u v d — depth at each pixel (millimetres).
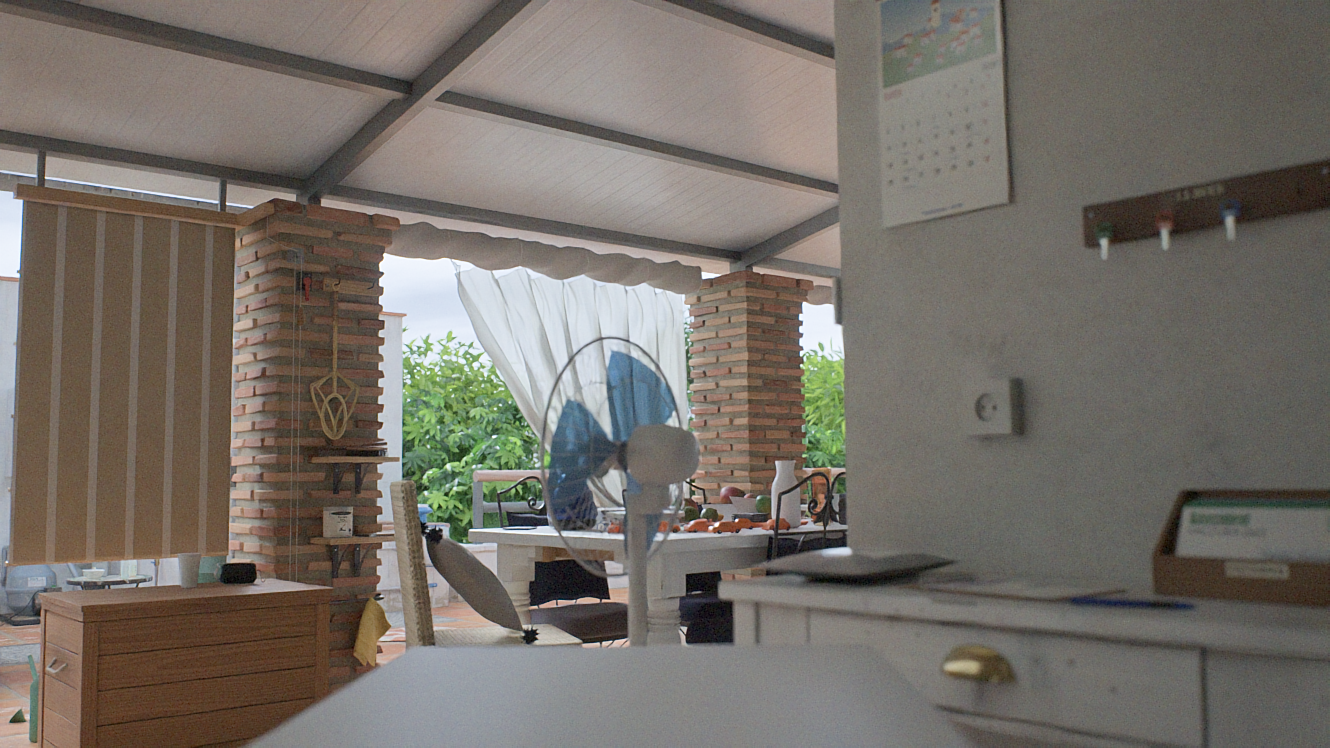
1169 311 1547
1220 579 1331
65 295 4014
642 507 1948
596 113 4417
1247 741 1129
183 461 4240
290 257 4319
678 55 4065
